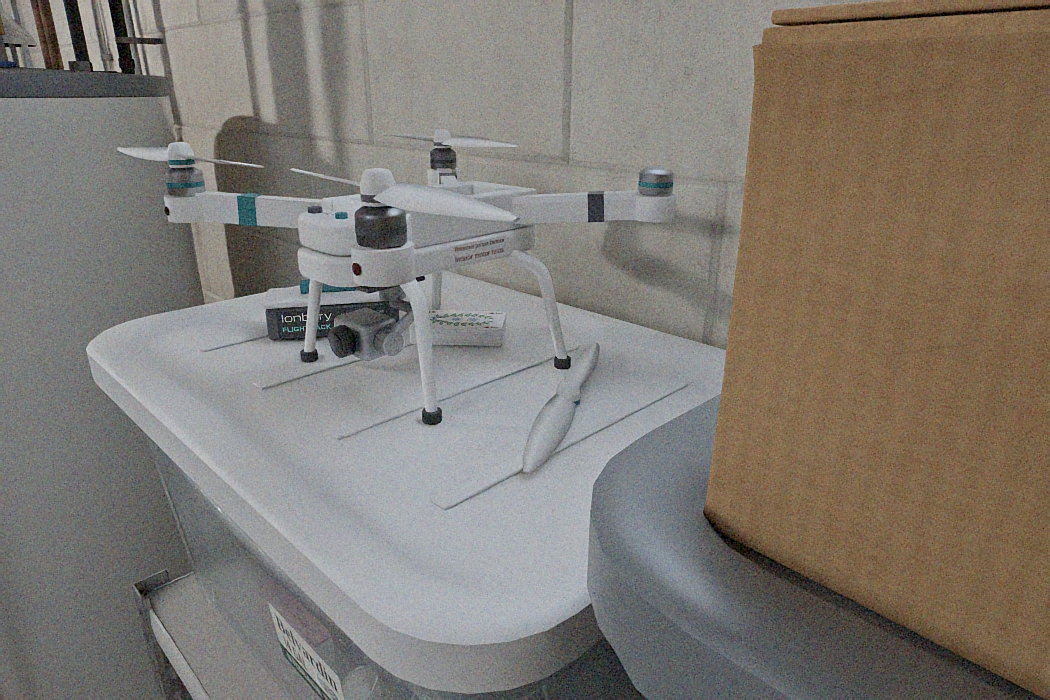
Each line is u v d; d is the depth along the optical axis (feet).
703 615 0.559
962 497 0.521
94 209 3.377
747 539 0.677
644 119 2.227
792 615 0.554
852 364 0.559
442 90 2.912
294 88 3.808
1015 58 0.431
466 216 0.974
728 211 2.101
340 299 2.161
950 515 0.531
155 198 3.688
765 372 0.622
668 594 0.585
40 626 3.856
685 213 2.205
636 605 0.606
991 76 0.443
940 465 0.527
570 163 2.512
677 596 0.580
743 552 0.677
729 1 1.932
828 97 0.522
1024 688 0.519
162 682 2.540
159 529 4.022
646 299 2.405
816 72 0.523
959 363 0.500
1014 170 0.447
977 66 0.447
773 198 0.575
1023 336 0.466
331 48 3.444
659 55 2.132
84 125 3.265
